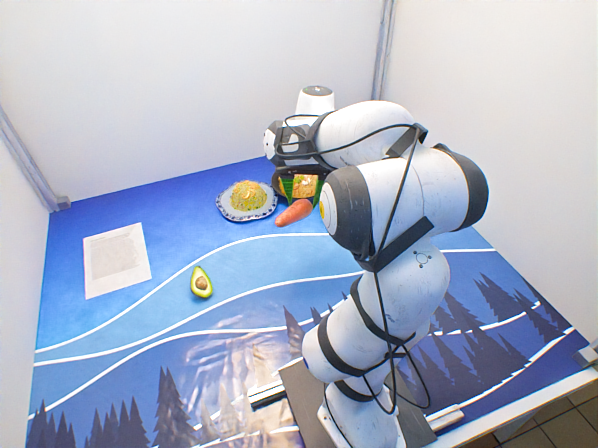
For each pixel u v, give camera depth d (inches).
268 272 51.80
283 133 29.42
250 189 59.98
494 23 43.82
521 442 62.20
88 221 59.88
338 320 25.90
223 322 46.63
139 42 51.61
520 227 48.23
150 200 62.97
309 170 40.39
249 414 39.08
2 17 44.92
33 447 37.52
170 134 61.69
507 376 41.02
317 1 56.29
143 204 62.32
